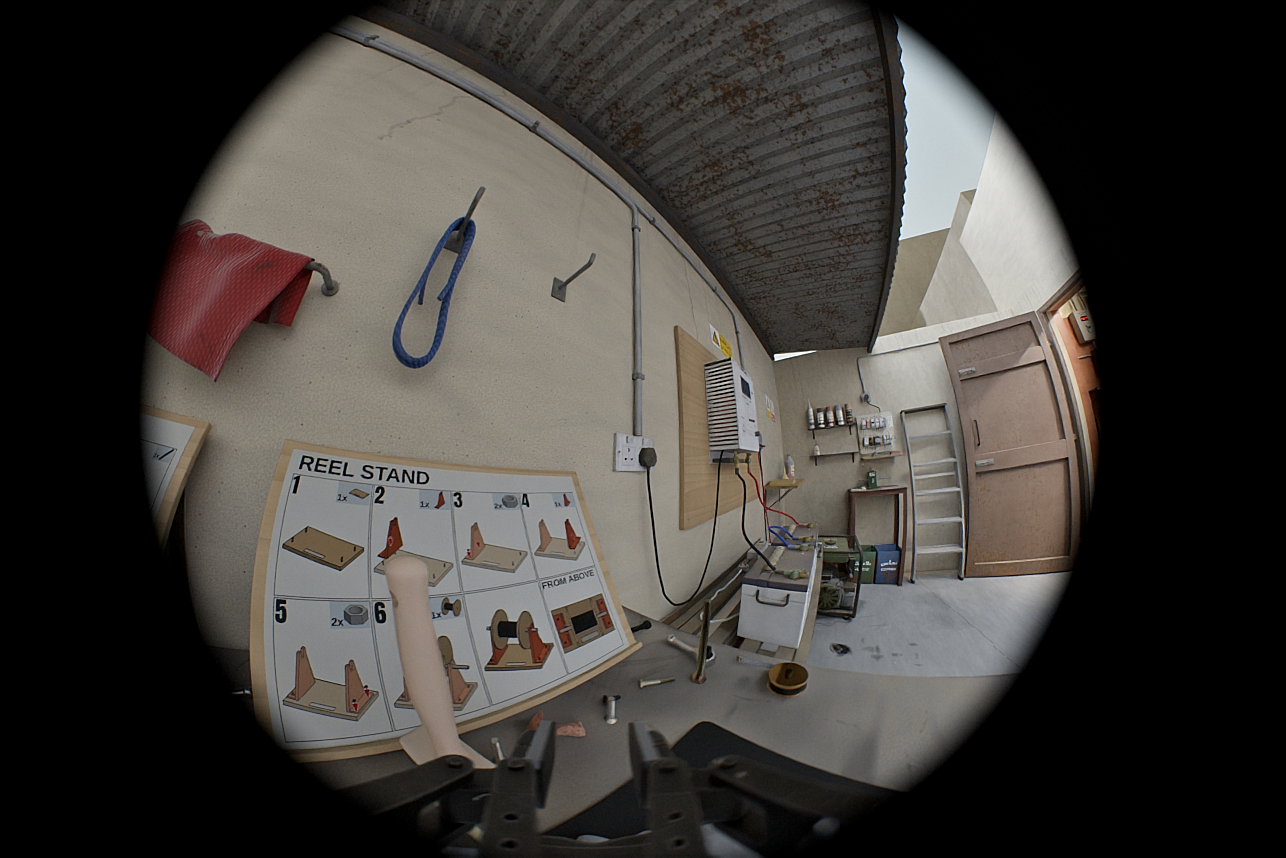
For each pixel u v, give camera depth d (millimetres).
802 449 2214
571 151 596
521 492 358
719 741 116
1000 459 697
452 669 150
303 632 77
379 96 181
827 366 2138
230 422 103
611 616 306
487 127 396
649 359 738
